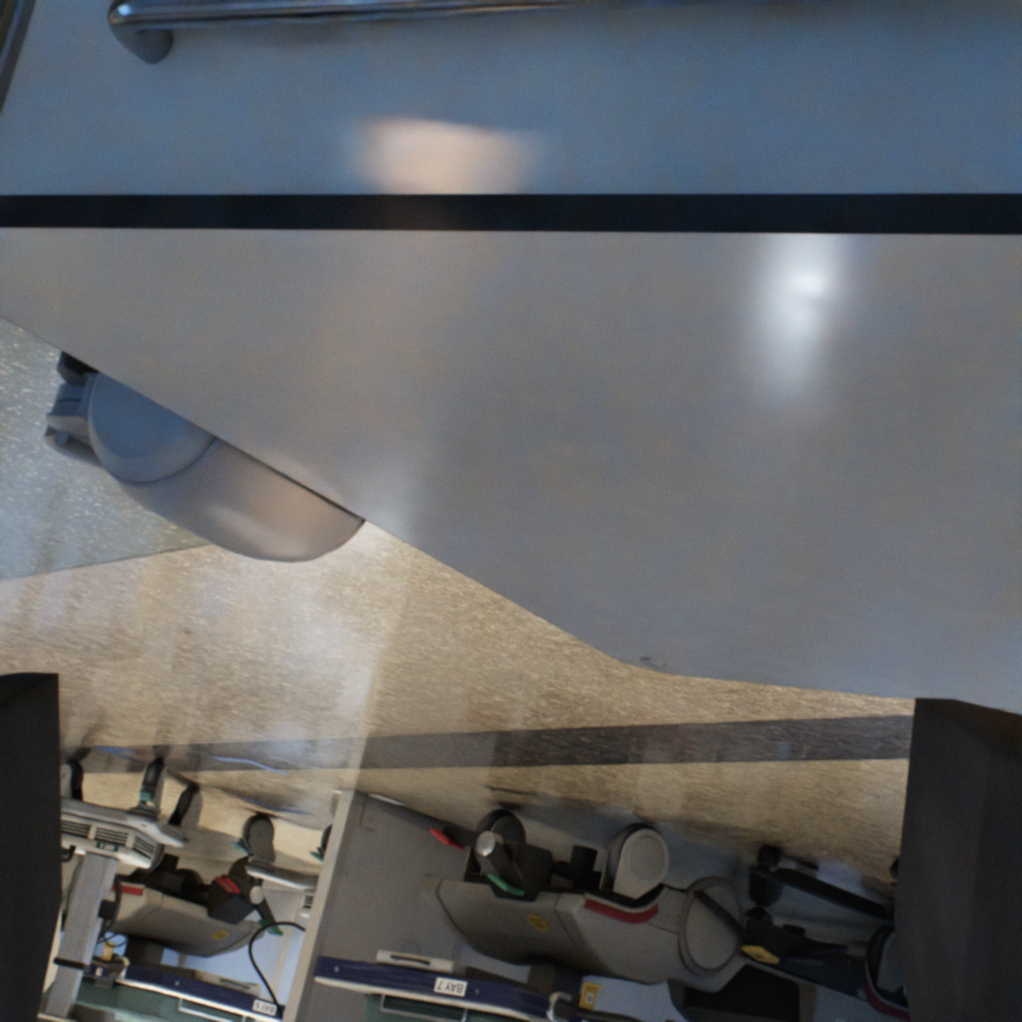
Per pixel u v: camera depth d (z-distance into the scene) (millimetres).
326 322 750
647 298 672
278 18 709
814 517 832
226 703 7380
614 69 678
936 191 621
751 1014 8512
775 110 650
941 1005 104
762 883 8488
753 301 658
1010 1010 95
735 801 7086
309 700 7030
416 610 5637
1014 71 622
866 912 8019
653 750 6621
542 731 6708
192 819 9244
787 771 6494
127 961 10286
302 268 709
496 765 7385
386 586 5474
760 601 952
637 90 672
